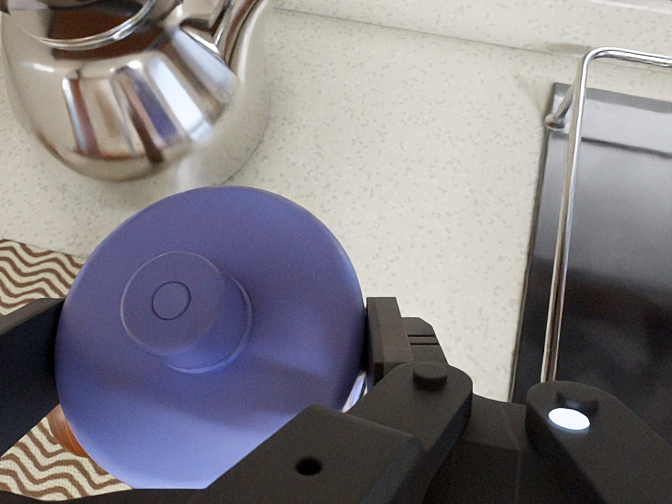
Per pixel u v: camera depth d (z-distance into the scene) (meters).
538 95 0.425
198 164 0.366
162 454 0.094
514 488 0.063
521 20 0.417
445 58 0.445
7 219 0.400
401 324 0.093
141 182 0.359
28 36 0.309
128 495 0.051
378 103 0.429
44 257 0.384
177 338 0.085
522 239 0.374
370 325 0.093
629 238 0.364
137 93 0.317
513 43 0.440
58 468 0.324
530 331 0.341
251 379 0.098
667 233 0.365
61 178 0.384
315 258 0.106
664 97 0.418
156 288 0.089
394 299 0.108
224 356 0.096
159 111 0.328
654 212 0.371
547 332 0.287
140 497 0.050
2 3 0.326
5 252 0.387
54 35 0.298
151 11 0.313
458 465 0.065
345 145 0.413
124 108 0.320
